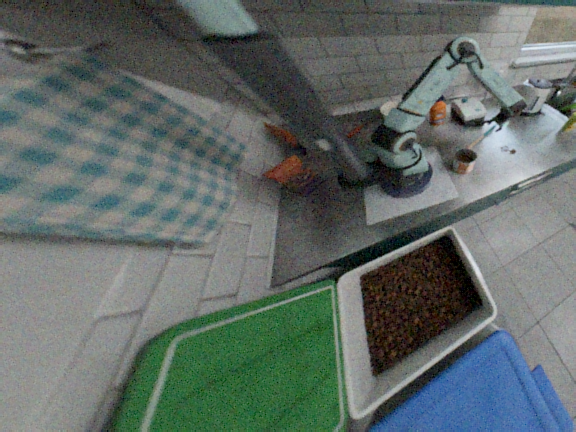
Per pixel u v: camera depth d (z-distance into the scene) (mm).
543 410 339
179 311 262
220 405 221
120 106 236
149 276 248
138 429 176
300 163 497
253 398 245
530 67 1093
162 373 200
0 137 152
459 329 450
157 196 228
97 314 204
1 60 210
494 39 824
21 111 167
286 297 343
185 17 420
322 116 261
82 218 178
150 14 397
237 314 276
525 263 1167
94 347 193
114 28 328
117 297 218
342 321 408
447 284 545
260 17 469
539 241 1273
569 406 788
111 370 197
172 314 254
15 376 157
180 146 286
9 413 151
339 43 587
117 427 170
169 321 249
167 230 237
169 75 390
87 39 287
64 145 180
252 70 180
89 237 219
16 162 153
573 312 1014
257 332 283
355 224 526
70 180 174
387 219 544
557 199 1532
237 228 394
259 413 242
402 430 313
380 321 481
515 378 365
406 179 545
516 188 1079
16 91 168
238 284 351
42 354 171
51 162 168
